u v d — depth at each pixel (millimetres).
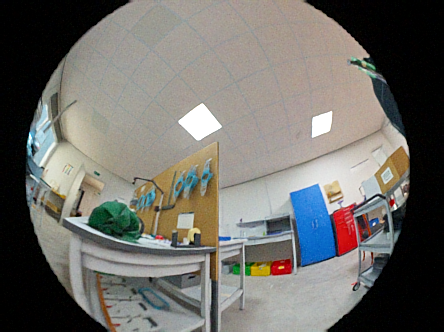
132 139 2017
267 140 2123
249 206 3117
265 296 713
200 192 888
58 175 1006
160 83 1162
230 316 429
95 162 2587
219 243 655
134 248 251
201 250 502
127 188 3665
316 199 1772
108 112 1320
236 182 3643
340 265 546
